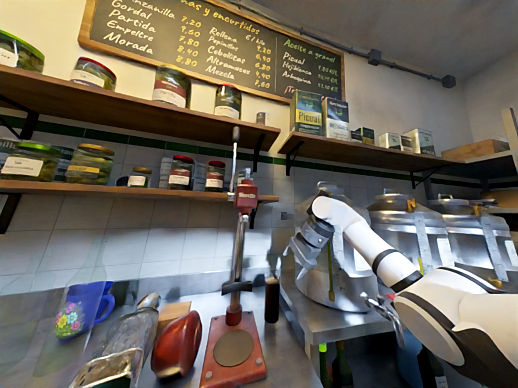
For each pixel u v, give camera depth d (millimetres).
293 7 1148
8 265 596
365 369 804
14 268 598
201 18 972
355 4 1132
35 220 631
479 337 204
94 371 294
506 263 756
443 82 1617
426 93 1535
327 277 542
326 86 1176
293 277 749
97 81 630
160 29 888
